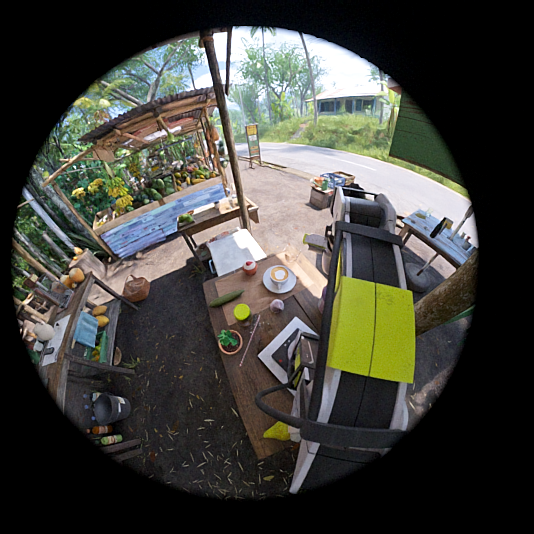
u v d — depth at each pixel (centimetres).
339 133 772.5
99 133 121.9
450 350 67.8
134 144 253.8
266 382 40.8
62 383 48.2
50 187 157.0
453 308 14.4
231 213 162.5
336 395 7.1
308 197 303.2
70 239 234.5
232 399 98.7
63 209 189.9
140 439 74.5
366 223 13.8
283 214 268.2
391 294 9.1
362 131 616.4
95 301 201.4
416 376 71.1
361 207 13.8
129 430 79.0
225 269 105.0
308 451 5.5
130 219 237.5
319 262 178.5
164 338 144.2
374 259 11.3
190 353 130.3
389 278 10.0
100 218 242.2
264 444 28.1
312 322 51.4
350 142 683.1
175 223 278.0
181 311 165.3
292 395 36.6
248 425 32.5
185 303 172.2
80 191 158.3
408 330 7.3
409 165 383.5
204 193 264.2
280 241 217.9
